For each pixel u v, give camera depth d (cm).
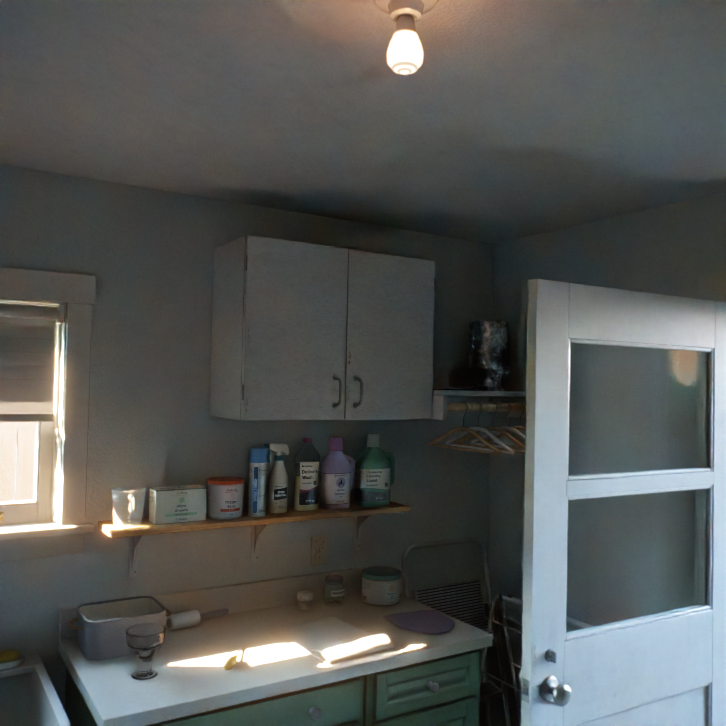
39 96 168.8
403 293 265.1
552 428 188.7
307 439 264.8
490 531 325.4
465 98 164.5
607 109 169.1
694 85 154.8
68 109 176.5
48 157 215.2
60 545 229.2
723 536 224.3
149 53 145.3
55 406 235.4
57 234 231.3
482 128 183.3
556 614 188.5
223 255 250.1
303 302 243.1
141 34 137.4
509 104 167.4
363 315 255.7
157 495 233.0
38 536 223.1
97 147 205.0
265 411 235.2
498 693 304.6
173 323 250.9
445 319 314.8
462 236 315.0
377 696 222.5
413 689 229.9
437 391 272.9
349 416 252.1
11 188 224.4
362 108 171.8
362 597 276.2
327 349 247.8
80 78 158.2
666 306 212.2
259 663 213.7
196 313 255.4
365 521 291.7
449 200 254.7
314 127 185.2
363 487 275.2
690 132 182.9
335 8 126.4
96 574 236.3
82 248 235.3
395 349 262.9
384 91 161.6
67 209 233.0
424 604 275.2
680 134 184.5
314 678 207.0
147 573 245.1
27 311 224.0
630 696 202.1
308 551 277.7
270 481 257.7
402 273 265.0
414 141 194.1
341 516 262.6
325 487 267.7
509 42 137.4
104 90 164.4
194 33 136.6
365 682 223.3
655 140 189.3
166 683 198.1
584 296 195.3
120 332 241.3
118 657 215.9
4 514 228.4
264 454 251.8
